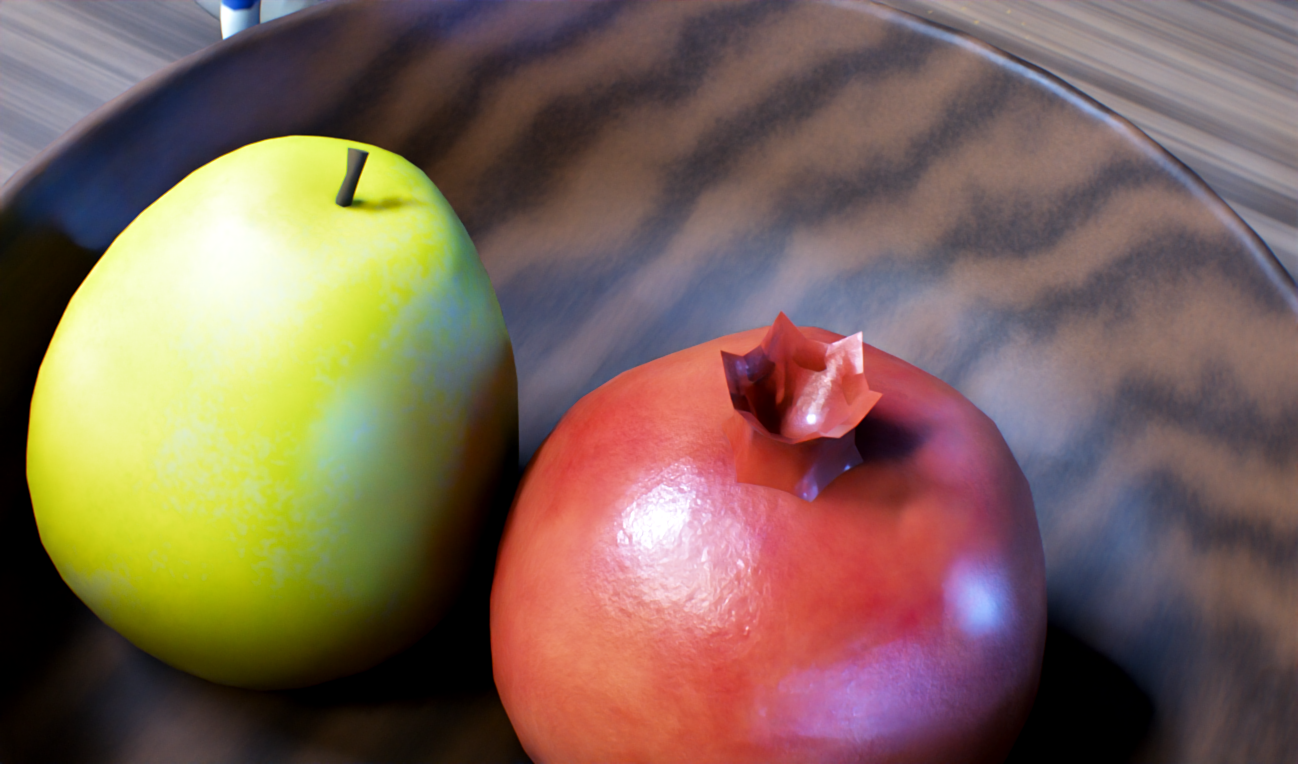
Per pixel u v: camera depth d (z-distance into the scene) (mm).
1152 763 409
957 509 369
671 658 361
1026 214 461
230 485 375
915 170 471
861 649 359
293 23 461
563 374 473
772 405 370
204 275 373
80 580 397
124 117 445
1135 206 447
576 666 369
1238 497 423
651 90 479
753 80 476
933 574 363
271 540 378
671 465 369
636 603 363
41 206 435
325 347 370
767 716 359
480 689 429
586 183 484
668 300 482
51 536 398
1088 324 455
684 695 361
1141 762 410
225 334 371
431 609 404
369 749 420
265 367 370
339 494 376
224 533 378
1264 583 410
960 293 470
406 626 401
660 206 485
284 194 379
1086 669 428
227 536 378
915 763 367
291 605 385
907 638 361
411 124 474
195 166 456
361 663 406
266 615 386
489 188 482
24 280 431
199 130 455
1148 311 445
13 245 430
